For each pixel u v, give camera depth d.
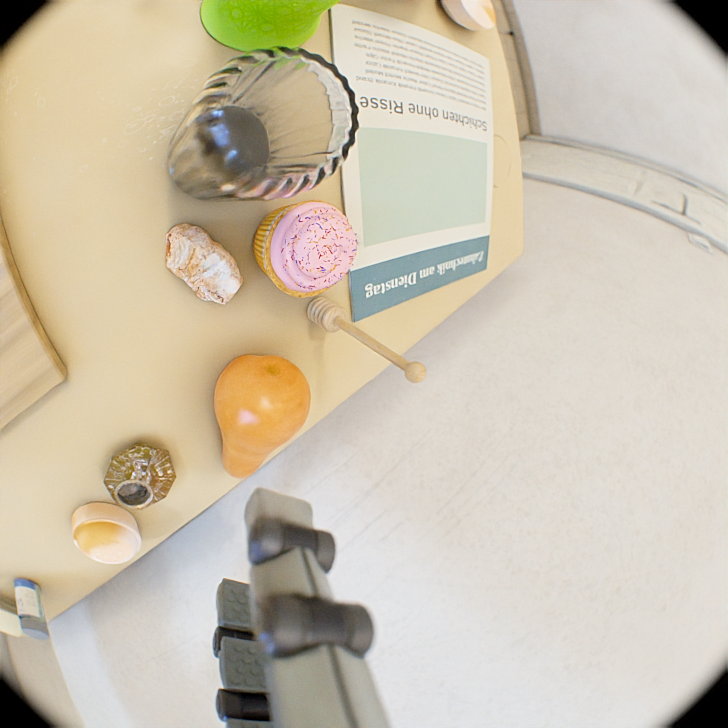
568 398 0.289
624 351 0.301
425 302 0.325
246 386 0.177
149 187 0.127
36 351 0.105
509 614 0.168
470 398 0.328
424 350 0.395
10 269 0.078
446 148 0.237
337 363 0.285
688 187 0.695
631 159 0.980
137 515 0.209
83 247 0.115
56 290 0.113
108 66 0.063
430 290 0.315
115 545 0.171
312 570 0.053
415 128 0.208
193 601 0.223
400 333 0.322
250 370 0.185
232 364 0.192
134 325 0.158
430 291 0.316
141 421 0.185
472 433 0.299
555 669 0.114
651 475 0.195
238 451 0.200
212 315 0.192
